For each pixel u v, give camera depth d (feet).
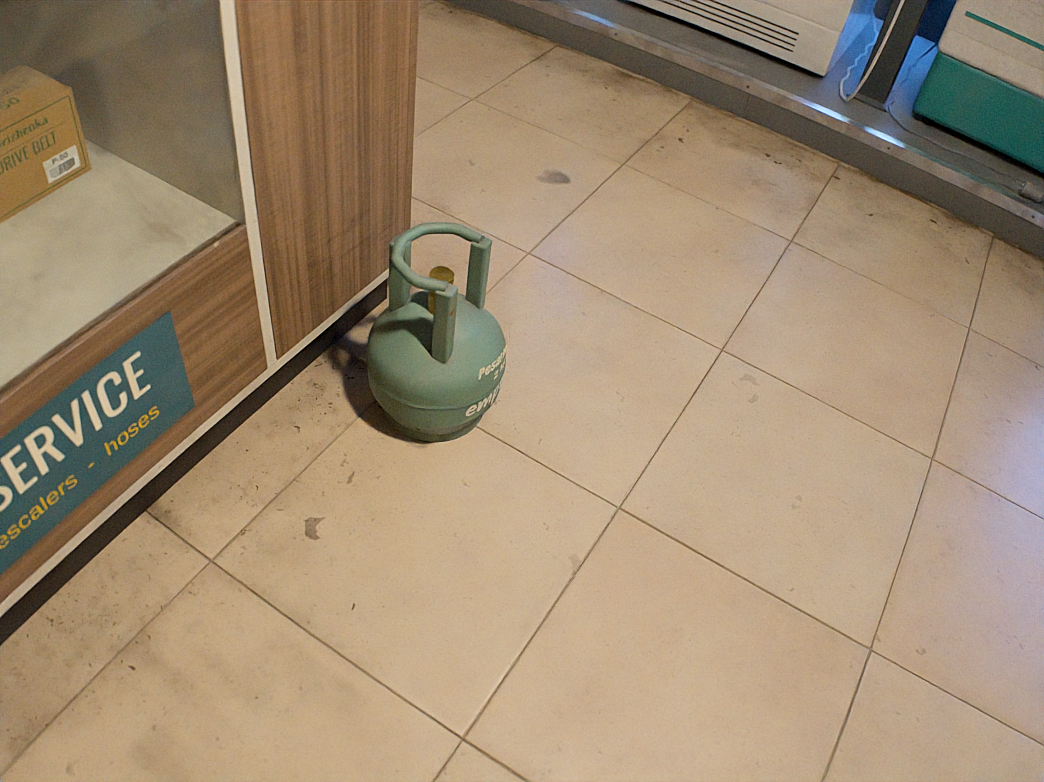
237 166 2.941
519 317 4.692
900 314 5.175
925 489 4.225
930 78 6.058
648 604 3.593
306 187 3.351
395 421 4.017
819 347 4.854
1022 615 3.762
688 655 3.452
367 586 3.483
